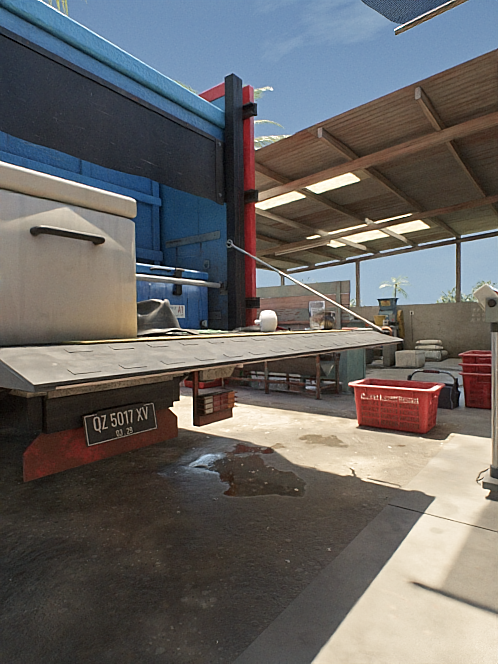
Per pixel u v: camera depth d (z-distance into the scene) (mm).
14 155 2278
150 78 2212
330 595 1190
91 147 1933
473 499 1820
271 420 3370
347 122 3936
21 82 1688
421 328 9285
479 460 2330
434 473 2139
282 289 5220
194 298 2628
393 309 9204
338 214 6872
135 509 1766
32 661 969
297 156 4559
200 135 2512
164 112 2280
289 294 5160
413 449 2548
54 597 1197
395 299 9151
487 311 1766
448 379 5639
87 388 1839
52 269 945
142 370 781
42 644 1020
